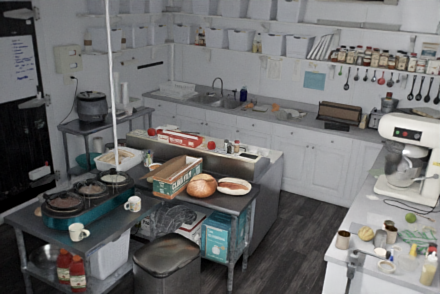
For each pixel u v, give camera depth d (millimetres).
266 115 4934
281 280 3495
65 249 2521
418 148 2905
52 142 4410
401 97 4619
